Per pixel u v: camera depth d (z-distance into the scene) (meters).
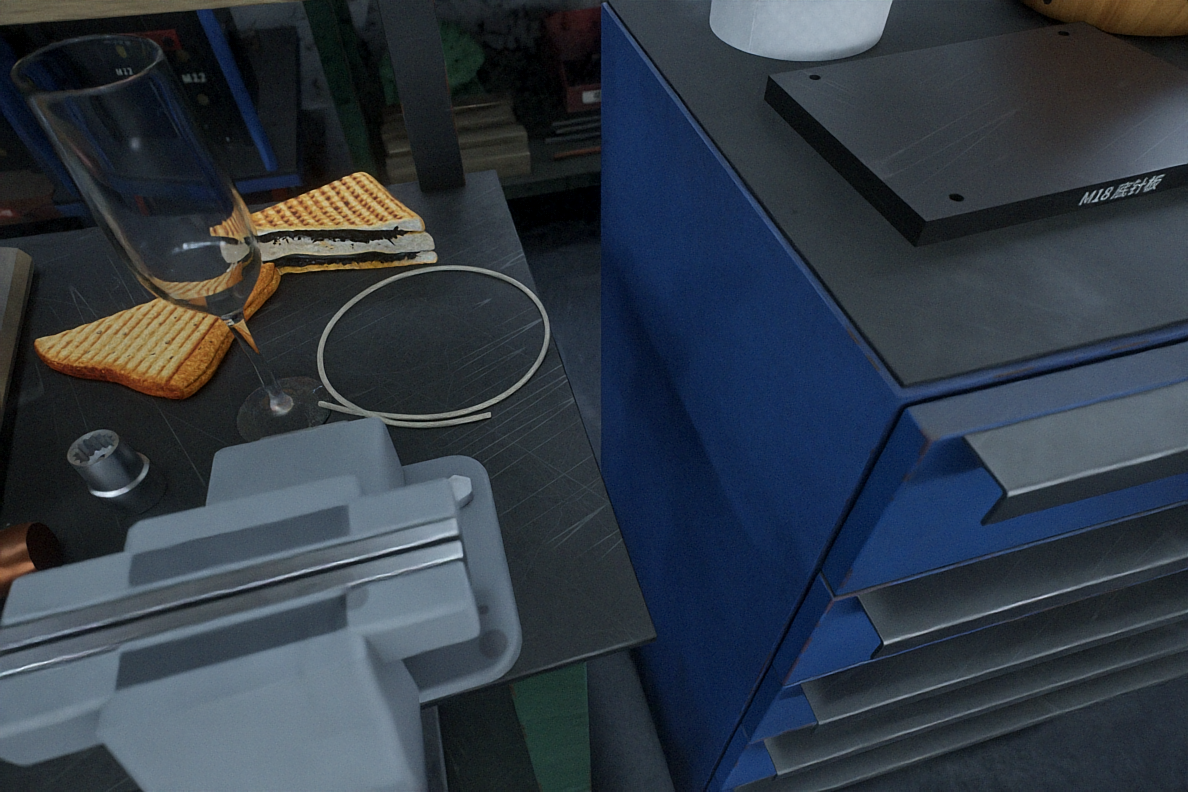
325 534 0.237
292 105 1.703
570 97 1.976
